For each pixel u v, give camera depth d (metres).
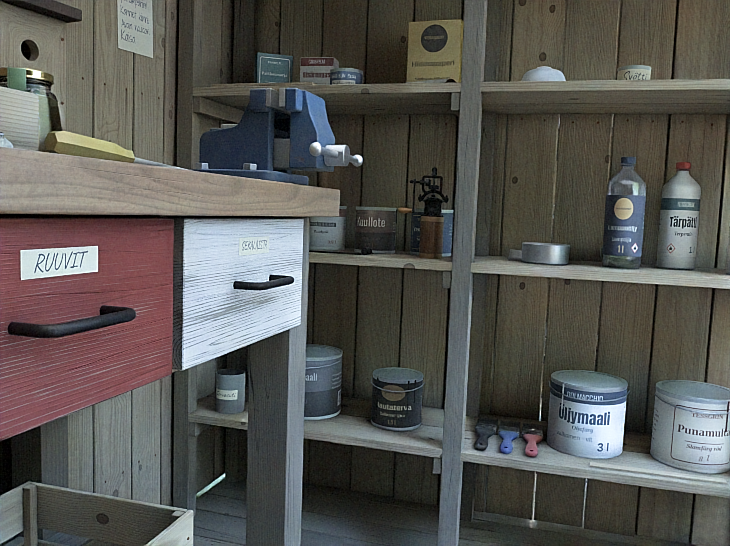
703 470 1.458
